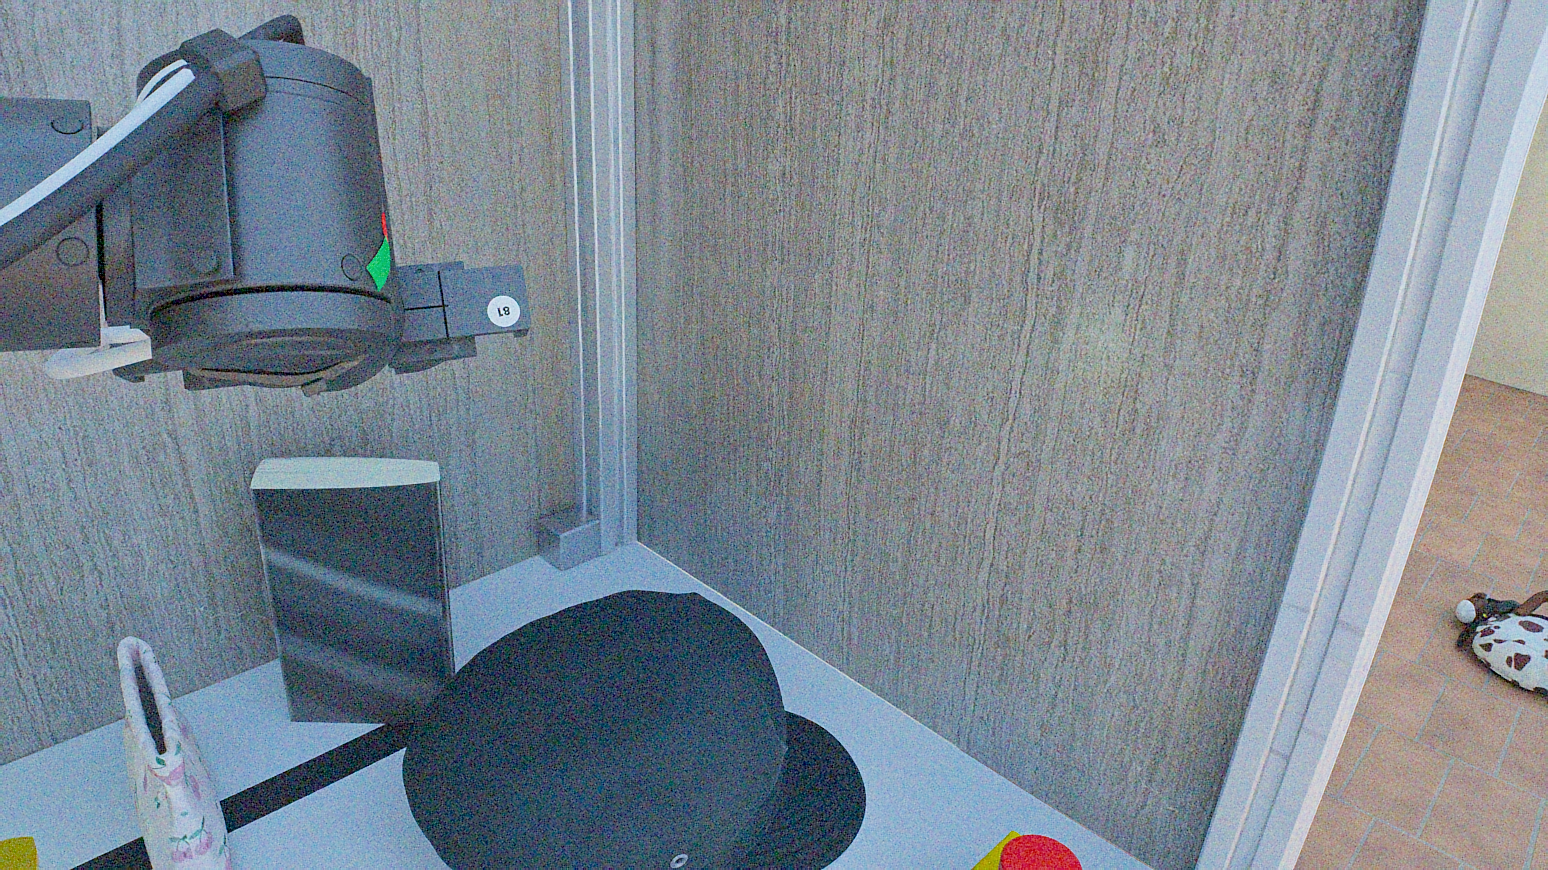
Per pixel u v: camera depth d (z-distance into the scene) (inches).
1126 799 22.73
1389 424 15.79
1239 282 18.21
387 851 22.27
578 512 34.07
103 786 23.29
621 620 22.48
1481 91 13.46
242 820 22.75
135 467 24.12
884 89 22.90
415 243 27.61
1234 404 18.82
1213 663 20.38
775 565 29.91
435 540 24.62
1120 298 19.97
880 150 23.38
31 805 22.55
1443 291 14.44
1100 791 23.21
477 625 30.30
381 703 25.91
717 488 31.08
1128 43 18.62
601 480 33.06
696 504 32.09
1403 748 70.93
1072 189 20.16
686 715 19.95
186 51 8.55
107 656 24.87
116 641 24.94
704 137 27.65
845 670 28.74
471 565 32.29
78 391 22.67
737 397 29.31
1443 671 79.70
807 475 27.91
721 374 29.59
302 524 23.85
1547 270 139.29
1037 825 23.80
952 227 22.44
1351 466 16.06
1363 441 15.88
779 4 24.55
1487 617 83.65
